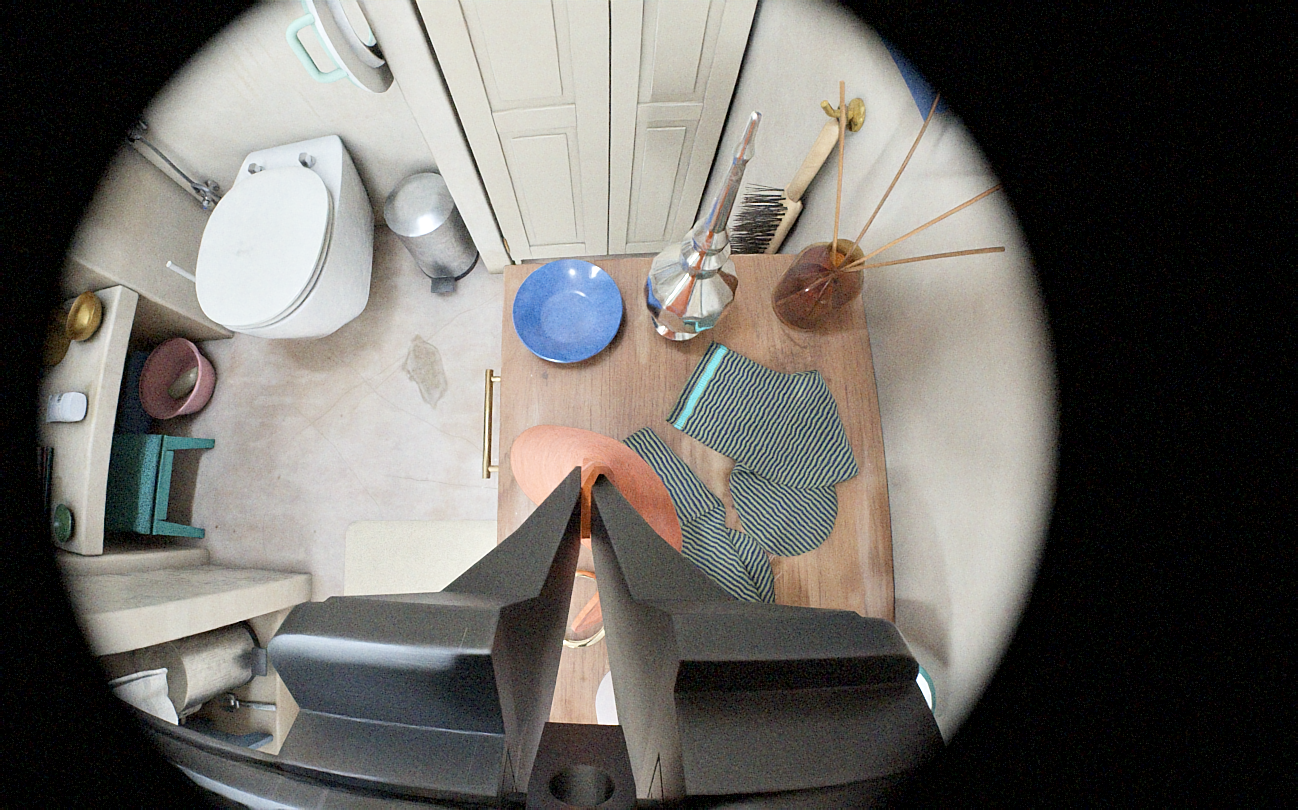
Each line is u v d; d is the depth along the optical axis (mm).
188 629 831
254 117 983
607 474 117
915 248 325
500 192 1004
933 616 305
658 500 187
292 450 1361
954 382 291
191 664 911
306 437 1363
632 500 146
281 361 1423
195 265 1284
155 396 1394
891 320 366
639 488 156
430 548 1246
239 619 981
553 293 439
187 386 1405
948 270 289
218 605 921
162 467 1207
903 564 350
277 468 1356
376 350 1387
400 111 1011
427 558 1242
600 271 420
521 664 63
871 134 363
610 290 419
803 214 525
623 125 806
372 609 51
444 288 1347
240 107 944
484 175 947
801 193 488
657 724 55
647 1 569
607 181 965
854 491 378
